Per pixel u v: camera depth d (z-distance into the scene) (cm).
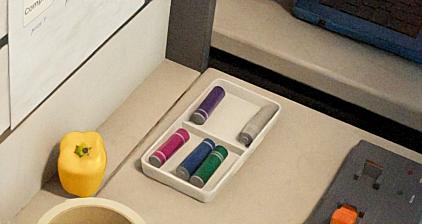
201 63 100.1
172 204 86.1
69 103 84.8
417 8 111.9
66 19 77.8
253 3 111.6
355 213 83.4
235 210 86.4
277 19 109.7
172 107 96.8
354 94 103.2
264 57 106.2
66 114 85.0
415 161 91.0
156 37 97.7
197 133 92.6
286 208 87.3
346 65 104.6
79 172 81.3
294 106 98.3
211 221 85.1
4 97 73.5
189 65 101.0
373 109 103.1
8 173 78.9
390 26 108.4
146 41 95.7
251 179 89.6
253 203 87.3
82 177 81.8
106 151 90.3
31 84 76.5
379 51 107.3
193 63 100.6
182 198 86.8
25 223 82.4
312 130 95.8
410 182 88.6
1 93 72.9
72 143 82.4
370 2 111.7
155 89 97.9
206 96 95.6
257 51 106.2
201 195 85.8
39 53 75.8
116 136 92.0
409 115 101.2
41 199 84.7
